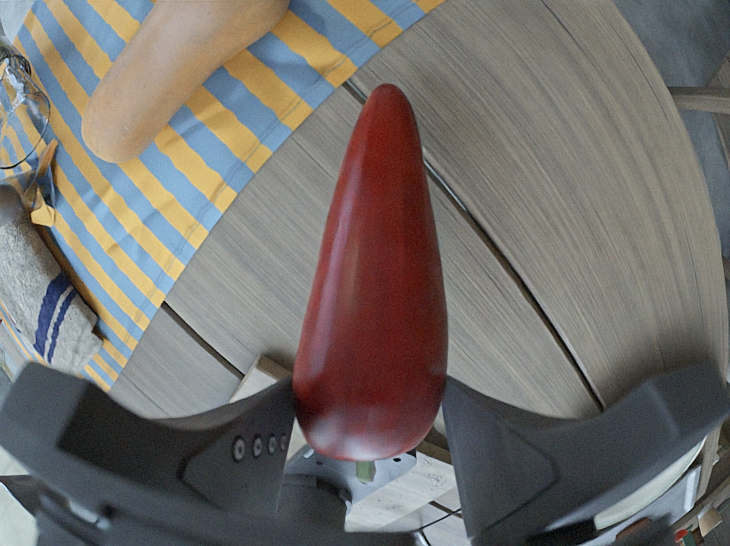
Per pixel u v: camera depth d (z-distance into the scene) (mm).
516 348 204
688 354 204
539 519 50
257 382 206
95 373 244
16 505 900
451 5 133
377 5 135
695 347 201
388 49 145
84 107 155
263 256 190
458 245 181
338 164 169
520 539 56
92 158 169
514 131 156
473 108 154
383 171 117
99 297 209
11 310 184
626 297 187
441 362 121
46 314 187
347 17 138
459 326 200
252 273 194
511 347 204
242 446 76
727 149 555
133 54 102
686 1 509
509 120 154
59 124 158
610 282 183
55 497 146
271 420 102
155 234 187
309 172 171
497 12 132
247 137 164
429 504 279
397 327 111
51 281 186
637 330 196
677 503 355
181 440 51
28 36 122
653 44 647
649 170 154
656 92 134
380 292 111
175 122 161
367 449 117
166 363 227
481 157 163
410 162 122
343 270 113
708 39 552
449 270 187
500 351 206
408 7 135
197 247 189
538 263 182
